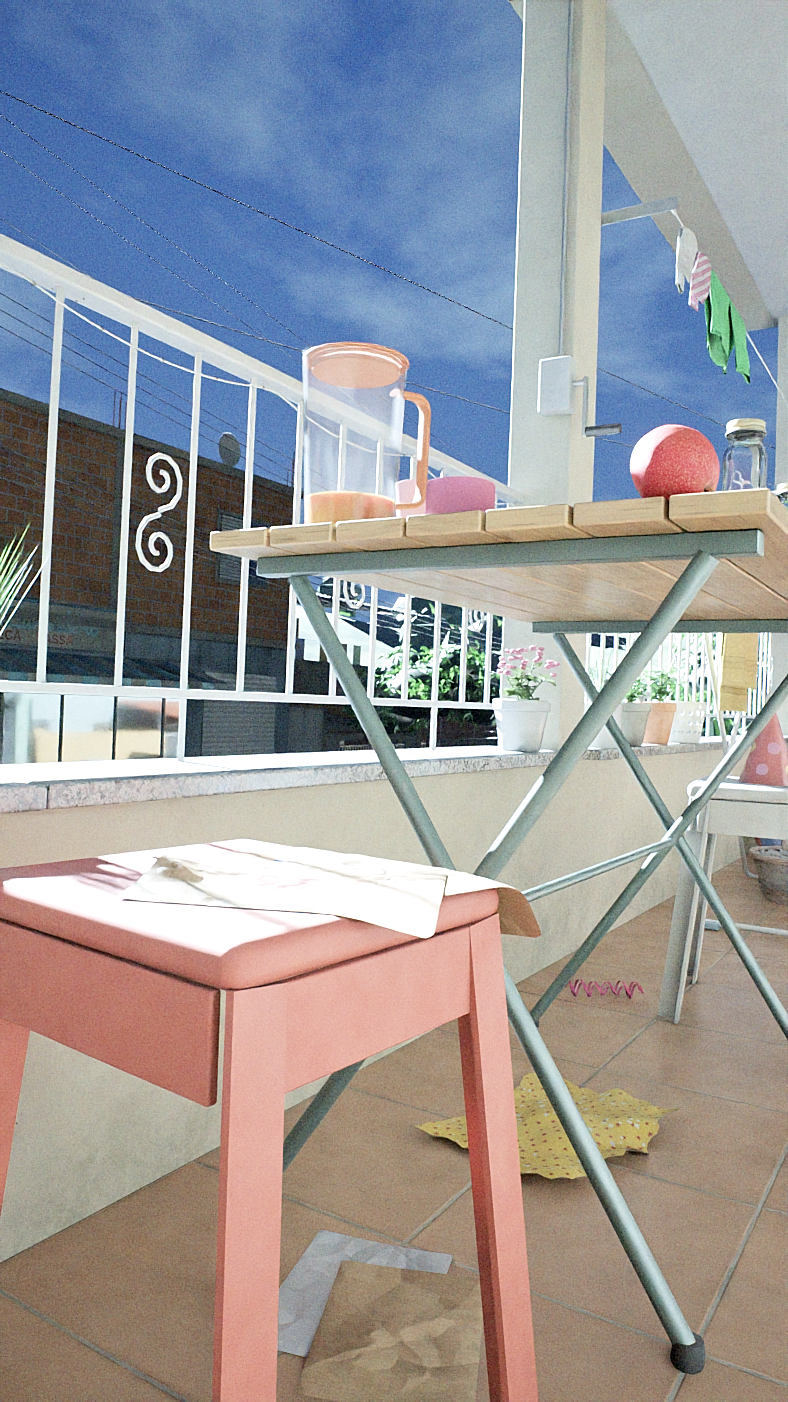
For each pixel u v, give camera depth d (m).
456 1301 0.878
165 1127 1.095
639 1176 1.137
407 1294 0.885
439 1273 0.920
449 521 0.856
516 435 2.164
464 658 1.957
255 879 0.633
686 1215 1.049
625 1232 0.824
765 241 4.168
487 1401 0.749
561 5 2.126
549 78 2.138
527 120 2.166
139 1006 0.524
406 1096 1.353
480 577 1.139
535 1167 1.125
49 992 0.576
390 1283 0.901
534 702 1.927
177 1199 1.044
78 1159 0.987
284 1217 1.017
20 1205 0.925
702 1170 1.157
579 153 2.097
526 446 2.150
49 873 0.640
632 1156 1.190
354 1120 1.267
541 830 2.019
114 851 1.019
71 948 0.563
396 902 0.589
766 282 4.571
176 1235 0.972
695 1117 1.312
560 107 2.122
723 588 1.143
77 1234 0.963
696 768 3.123
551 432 2.118
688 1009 1.801
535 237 2.149
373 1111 1.298
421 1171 1.133
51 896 0.580
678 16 2.808
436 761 1.528
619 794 2.453
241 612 1.370
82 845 0.982
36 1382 0.745
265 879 0.635
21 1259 0.913
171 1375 0.763
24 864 0.922
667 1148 1.215
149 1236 0.967
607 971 2.049
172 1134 1.105
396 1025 0.592
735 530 0.779
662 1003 1.746
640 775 1.595
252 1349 0.472
